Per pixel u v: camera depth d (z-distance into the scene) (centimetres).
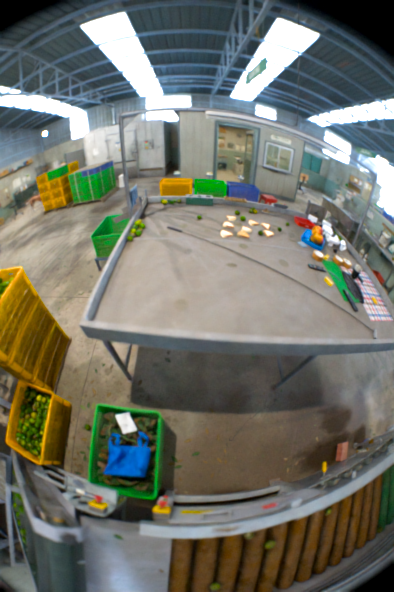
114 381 147.9
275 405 131.1
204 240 147.7
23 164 490.2
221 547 31.7
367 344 76.8
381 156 266.3
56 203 419.6
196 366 157.1
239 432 120.1
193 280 117.9
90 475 74.9
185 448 114.2
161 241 147.1
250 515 39.5
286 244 150.1
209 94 420.9
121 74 219.6
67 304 201.5
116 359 116.9
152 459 93.2
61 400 117.1
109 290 113.6
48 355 133.5
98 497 45.7
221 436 119.2
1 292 99.3
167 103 476.0
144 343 93.9
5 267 268.7
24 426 92.2
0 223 483.7
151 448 97.0
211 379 149.5
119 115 85.0
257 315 100.7
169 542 34.4
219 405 135.3
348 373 138.4
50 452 86.6
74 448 107.0
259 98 370.8
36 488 43.7
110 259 122.3
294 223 184.2
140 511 76.9
